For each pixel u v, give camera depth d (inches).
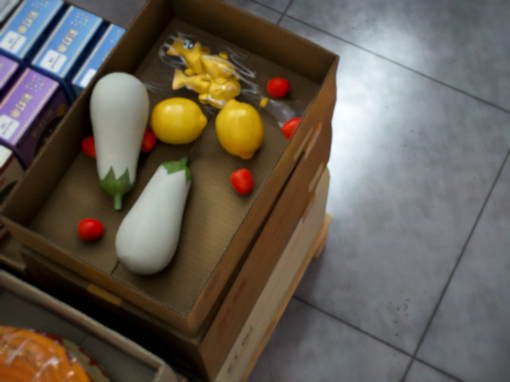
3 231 56.36
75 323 44.34
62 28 55.77
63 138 45.33
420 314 71.33
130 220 43.51
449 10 82.66
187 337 44.02
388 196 75.43
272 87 48.14
